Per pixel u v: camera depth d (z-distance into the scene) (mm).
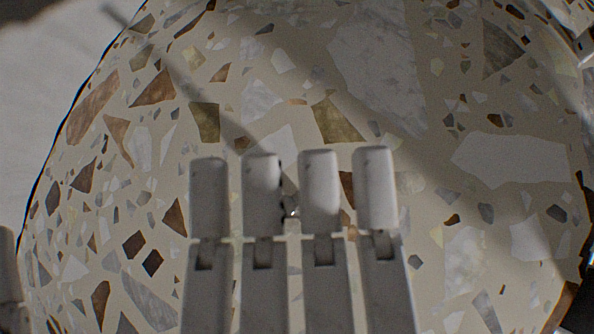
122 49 346
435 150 223
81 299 284
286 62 272
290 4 287
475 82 224
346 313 68
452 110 225
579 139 185
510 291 183
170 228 267
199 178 86
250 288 74
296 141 253
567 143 189
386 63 248
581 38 176
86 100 345
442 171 219
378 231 83
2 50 199
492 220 200
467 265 199
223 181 88
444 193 215
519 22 220
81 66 331
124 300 266
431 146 225
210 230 83
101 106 331
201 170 86
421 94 235
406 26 250
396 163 229
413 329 63
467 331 186
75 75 335
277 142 257
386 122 238
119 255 278
